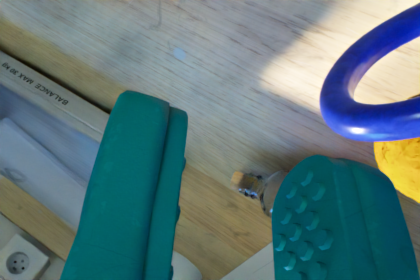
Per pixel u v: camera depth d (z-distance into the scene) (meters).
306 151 0.273
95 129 0.363
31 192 0.635
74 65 0.373
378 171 0.059
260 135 0.289
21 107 0.403
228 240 0.441
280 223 0.067
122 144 0.051
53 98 0.380
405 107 0.111
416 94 0.201
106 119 0.368
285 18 0.213
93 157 0.384
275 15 0.215
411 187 0.209
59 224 0.722
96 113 0.371
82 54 0.352
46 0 0.327
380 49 0.146
